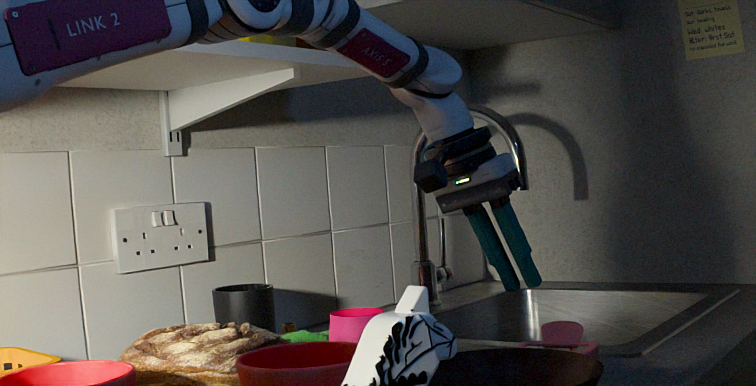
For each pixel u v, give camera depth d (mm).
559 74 1569
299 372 590
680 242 1454
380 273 1412
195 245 1079
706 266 1429
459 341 1079
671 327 1059
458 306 1386
